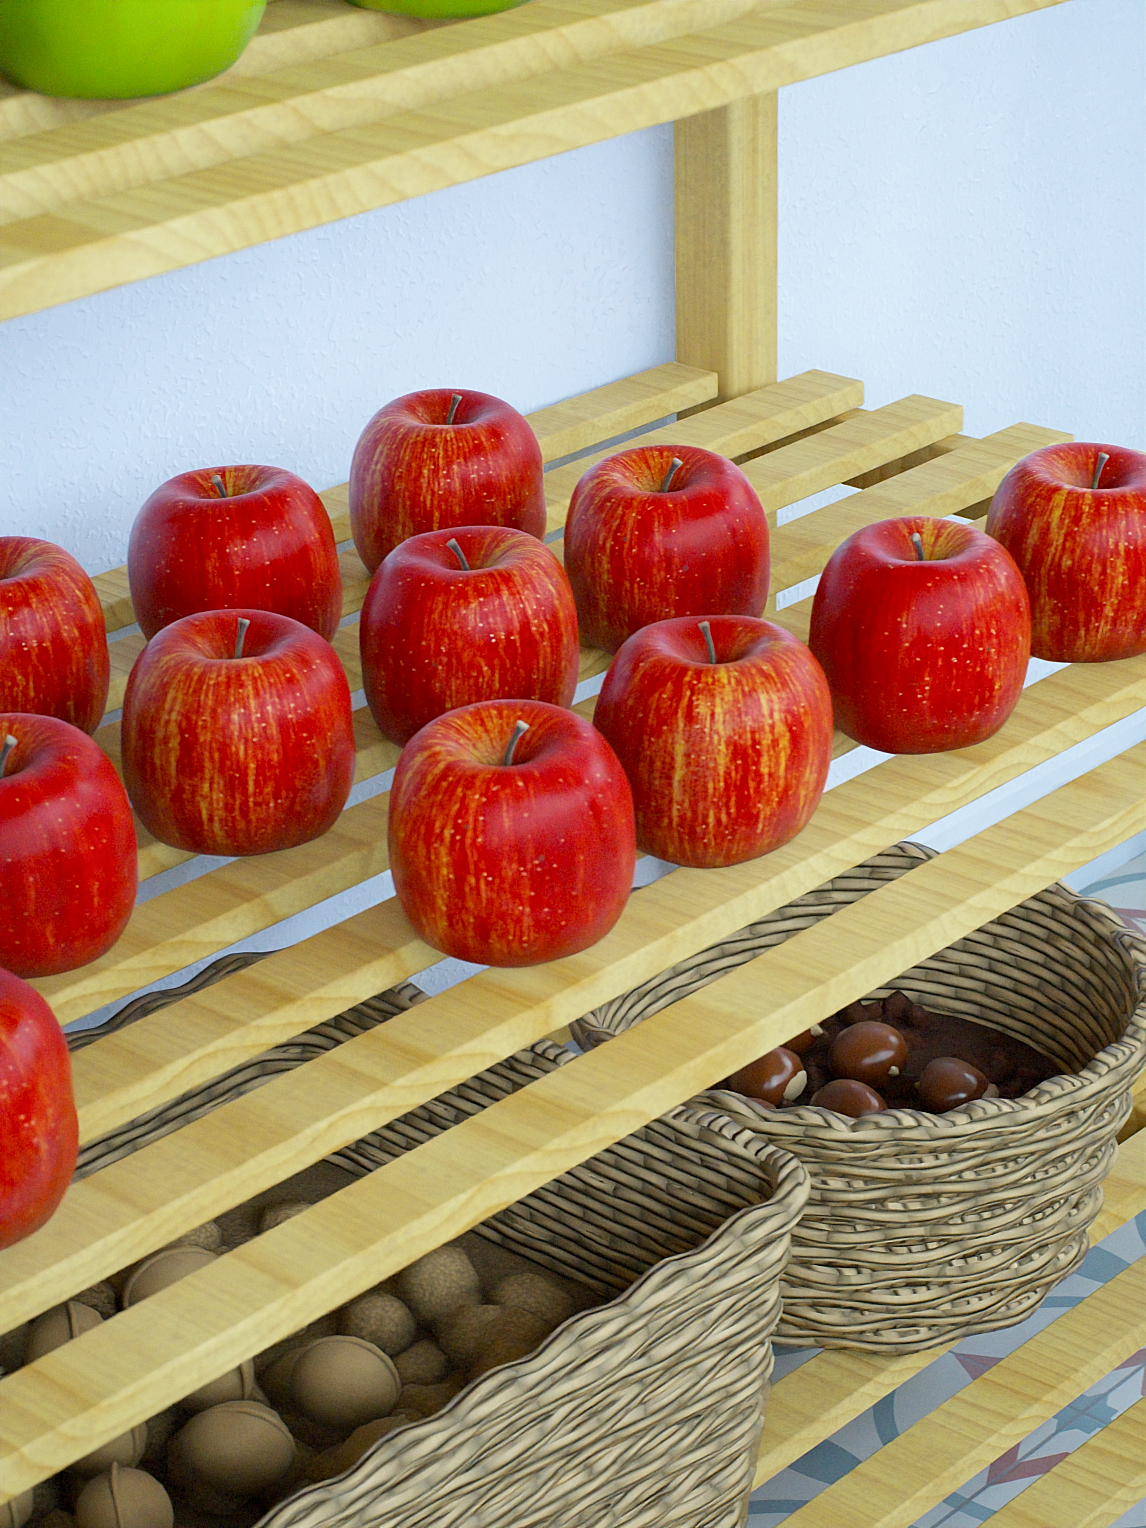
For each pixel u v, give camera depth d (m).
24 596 1.134
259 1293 0.869
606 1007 1.383
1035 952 1.424
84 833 1.004
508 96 0.834
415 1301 1.222
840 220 1.630
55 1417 0.822
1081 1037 1.401
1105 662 1.222
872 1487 1.250
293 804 1.080
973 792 1.145
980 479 1.399
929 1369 1.523
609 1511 1.132
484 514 1.268
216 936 1.058
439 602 1.130
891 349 1.689
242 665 1.069
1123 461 1.224
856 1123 1.251
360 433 1.428
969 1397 1.299
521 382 1.494
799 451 1.428
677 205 1.512
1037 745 1.166
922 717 1.139
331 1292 0.879
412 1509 1.047
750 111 1.483
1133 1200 1.426
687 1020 0.992
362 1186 0.914
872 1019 1.435
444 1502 1.057
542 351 1.498
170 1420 1.166
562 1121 0.942
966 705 1.140
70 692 1.147
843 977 1.016
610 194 1.504
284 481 1.216
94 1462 1.110
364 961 1.030
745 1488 1.200
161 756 1.074
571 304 1.504
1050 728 1.172
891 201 1.656
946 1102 1.351
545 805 0.995
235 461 1.379
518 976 1.018
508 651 1.133
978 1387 1.305
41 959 1.013
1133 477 1.214
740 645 1.087
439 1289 1.218
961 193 1.697
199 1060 0.983
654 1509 1.151
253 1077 1.321
